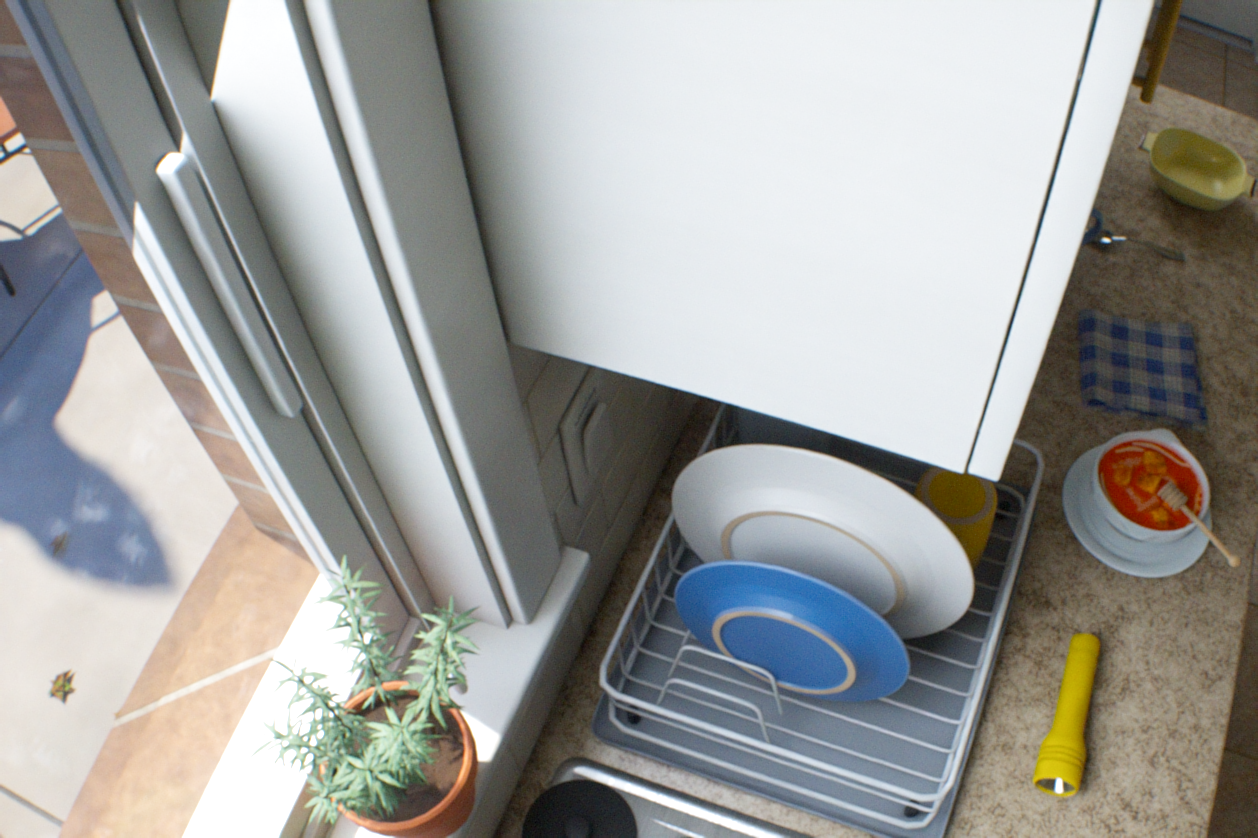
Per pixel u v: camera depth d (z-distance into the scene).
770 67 0.450
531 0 0.452
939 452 0.653
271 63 0.421
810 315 0.588
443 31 0.483
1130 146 1.454
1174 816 1.041
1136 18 0.364
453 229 0.573
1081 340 1.279
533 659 0.908
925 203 0.491
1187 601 1.141
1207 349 1.290
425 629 0.918
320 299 0.578
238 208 0.506
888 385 0.617
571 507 0.949
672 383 0.686
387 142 0.479
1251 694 2.082
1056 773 1.014
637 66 0.472
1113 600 1.141
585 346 0.682
